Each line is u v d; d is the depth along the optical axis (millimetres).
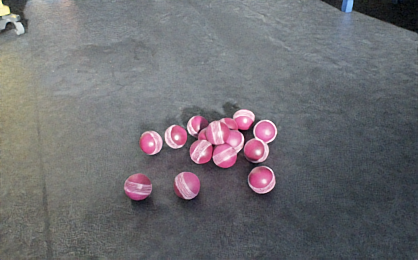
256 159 1088
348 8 2388
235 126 1194
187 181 957
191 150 1092
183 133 1161
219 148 1074
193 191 961
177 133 1150
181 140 1156
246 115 1224
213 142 1087
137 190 951
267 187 974
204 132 1145
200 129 1193
